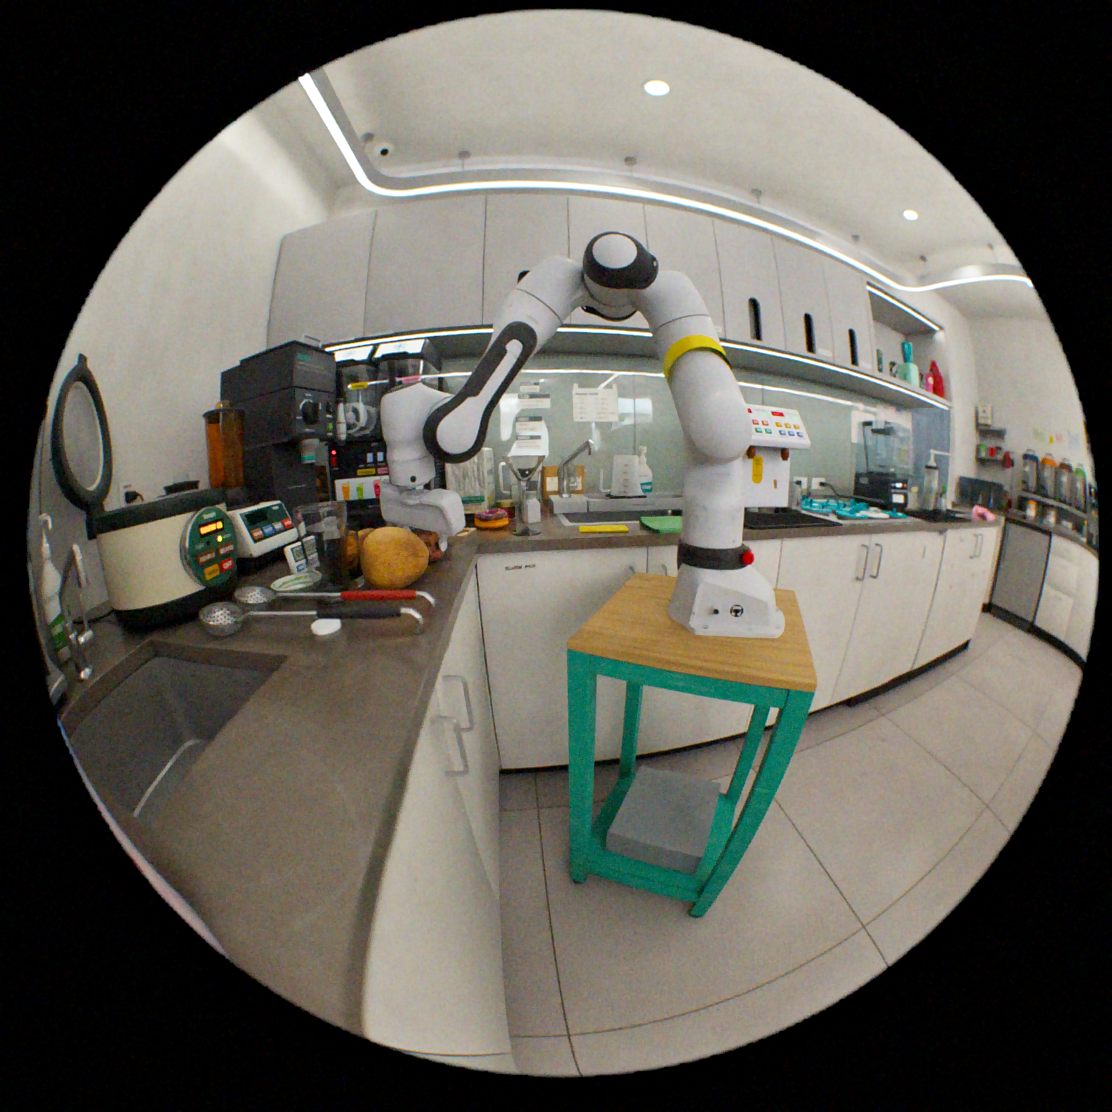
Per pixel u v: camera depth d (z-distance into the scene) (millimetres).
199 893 65
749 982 366
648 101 828
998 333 1471
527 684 1064
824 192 1182
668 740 1192
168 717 333
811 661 474
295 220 1010
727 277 1259
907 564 1181
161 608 360
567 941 593
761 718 808
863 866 598
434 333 1230
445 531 679
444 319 1193
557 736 1126
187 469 766
